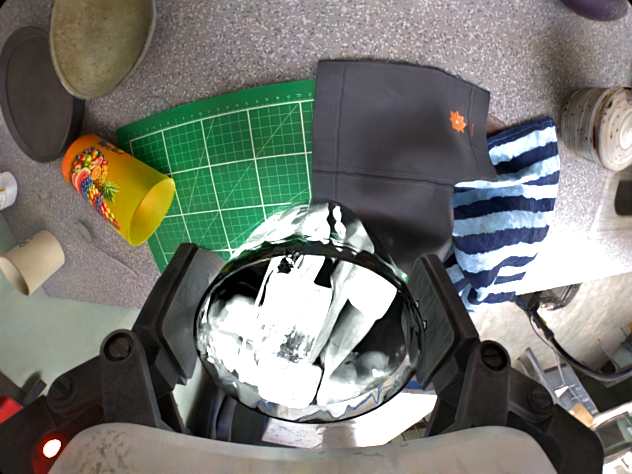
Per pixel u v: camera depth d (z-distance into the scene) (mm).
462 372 59
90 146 199
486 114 215
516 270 279
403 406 482
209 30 191
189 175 263
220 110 230
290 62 210
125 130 236
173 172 262
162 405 59
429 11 173
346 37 195
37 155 231
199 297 87
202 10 179
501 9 159
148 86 217
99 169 197
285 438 606
